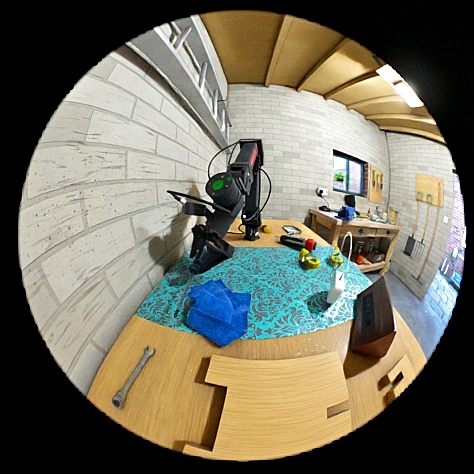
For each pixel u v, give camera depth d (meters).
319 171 1.313
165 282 0.291
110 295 0.139
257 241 0.555
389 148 0.867
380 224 0.893
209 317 0.180
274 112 1.078
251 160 0.363
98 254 0.127
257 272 0.346
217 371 0.102
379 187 1.219
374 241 1.400
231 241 0.558
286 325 0.186
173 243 0.406
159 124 0.230
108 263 0.149
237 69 0.589
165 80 0.146
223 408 0.050
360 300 0.177
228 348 0.150
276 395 0.066
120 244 0.184
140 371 0.074
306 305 0.223
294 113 1.053
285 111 1.056
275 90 0.926
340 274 0.211
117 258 0.173
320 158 1.249
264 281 0.309
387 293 0.111
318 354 0.119
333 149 1.190
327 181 1.346
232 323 0.191
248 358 0.134
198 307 0.191
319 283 0.281
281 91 0.923
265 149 1.278
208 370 0.102
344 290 0.239
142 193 0.243
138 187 0.225
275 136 1.207
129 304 0.184
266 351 0.143
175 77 0.144
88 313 0.075
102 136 0.084
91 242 0.112
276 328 0.182
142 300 0.229
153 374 0.080
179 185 0.424
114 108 0.072
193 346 0.147
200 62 0.199
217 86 0.434
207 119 0.479
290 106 1.015
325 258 0.393
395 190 1.047
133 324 0.153
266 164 1.344
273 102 1.016
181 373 0.097
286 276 0.322
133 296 0.202
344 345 0.116
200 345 0.151
